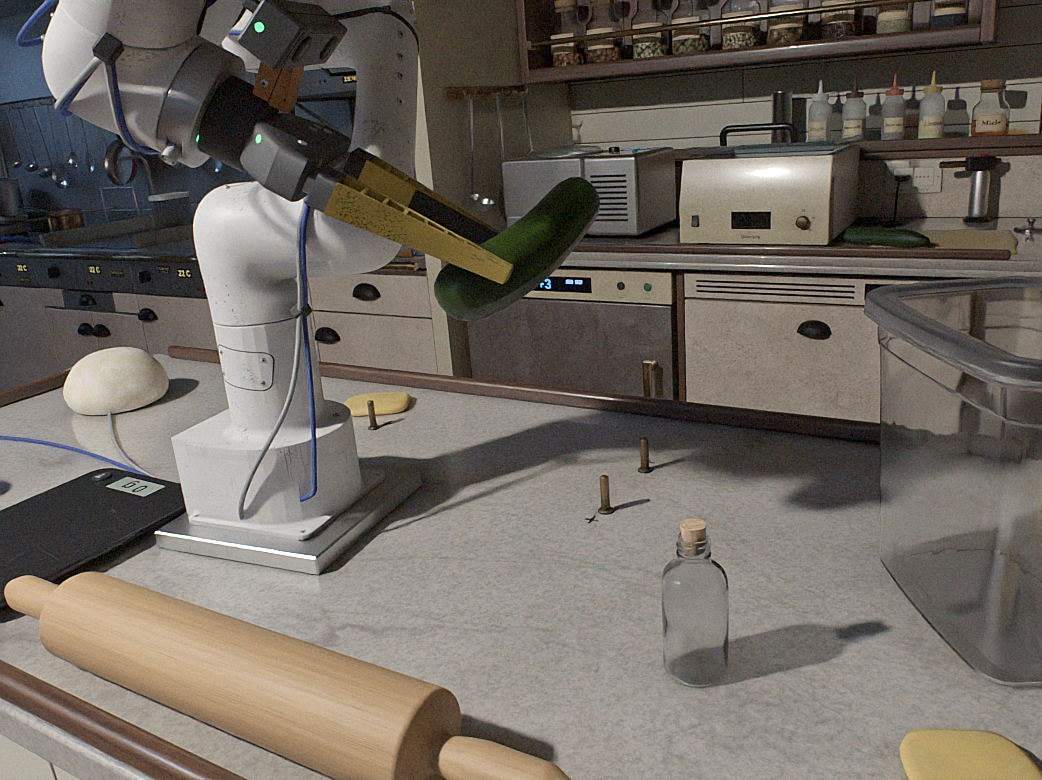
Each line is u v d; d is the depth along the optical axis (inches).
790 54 82.14
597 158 83.16
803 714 18.46
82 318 123.49
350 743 16.26
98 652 20.18
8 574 25.84
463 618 23.03
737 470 30.78
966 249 63.25
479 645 21.80
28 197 169.19
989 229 75.13
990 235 71.69
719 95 99.20
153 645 19.38
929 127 83.02
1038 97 83.56
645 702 19.24
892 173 84.40
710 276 75.32
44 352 131.66
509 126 96.57
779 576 23.83
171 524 28.51
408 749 15.95
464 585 24.65
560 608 23.14
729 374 76.92
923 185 83.28
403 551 26.87
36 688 20.10
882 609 21.94
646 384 78.95
